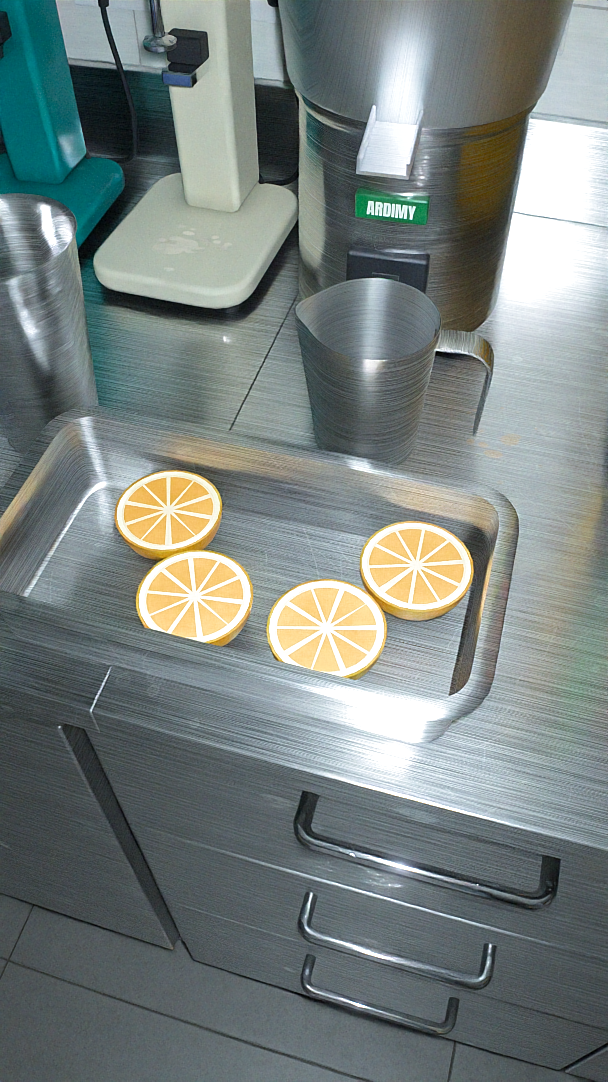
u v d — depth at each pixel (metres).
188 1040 1.180
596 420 0.680
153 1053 1.170
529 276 0.806
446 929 0.720
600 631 0.553
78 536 0.603
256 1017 1.200
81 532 0.605
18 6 0.724
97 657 0.533
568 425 0.676
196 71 0.692
